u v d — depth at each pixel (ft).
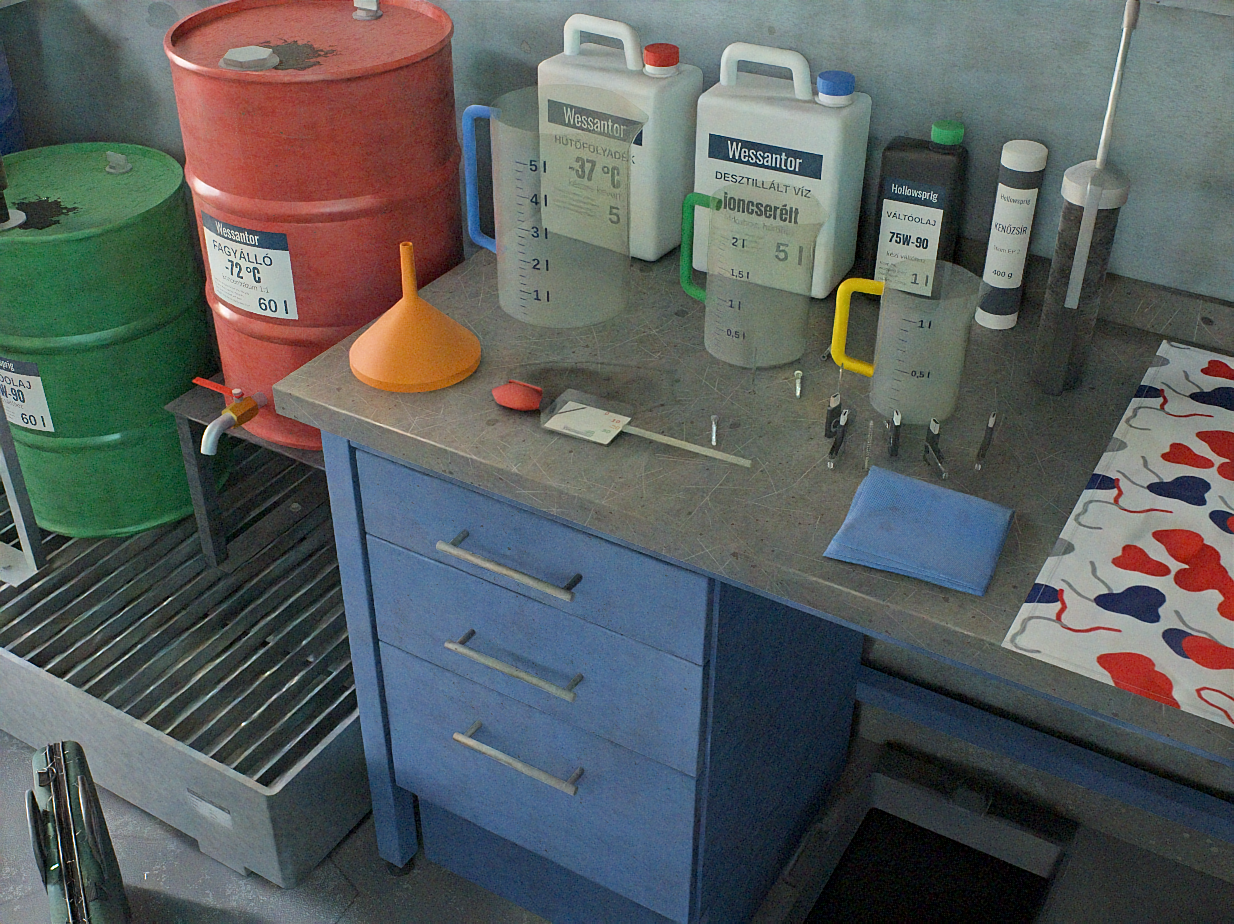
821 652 6.493
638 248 6.286
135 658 7.198
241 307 6.535
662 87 5.876
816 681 6.572
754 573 4.564
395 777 6.623
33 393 7.446
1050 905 6.531
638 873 5.973
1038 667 4.148
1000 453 5.034
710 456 5.010
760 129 5.722
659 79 5.937
